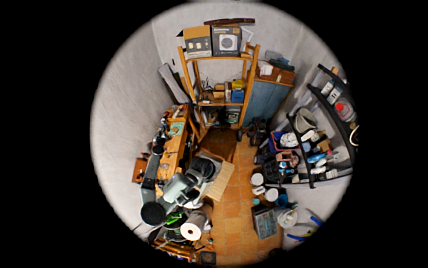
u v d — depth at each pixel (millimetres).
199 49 683
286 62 911
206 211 938
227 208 1251
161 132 516
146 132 910
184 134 1169
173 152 953
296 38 612
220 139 2008
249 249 724
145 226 453
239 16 526
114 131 440
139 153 769
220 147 1901
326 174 476
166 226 554
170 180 225
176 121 1209
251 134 1768
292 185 731
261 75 1013
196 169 457
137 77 632
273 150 1122
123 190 418
